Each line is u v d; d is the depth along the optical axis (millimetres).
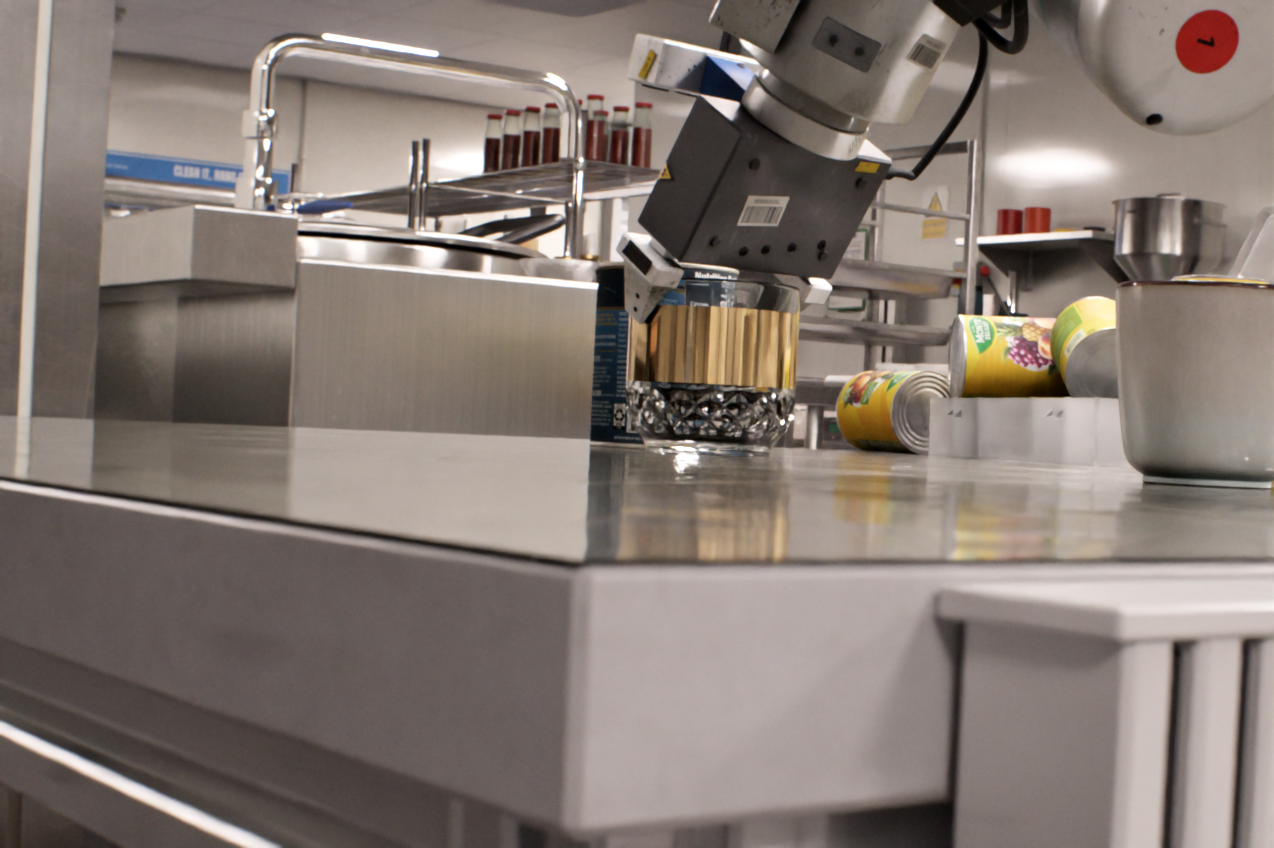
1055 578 263
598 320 1252
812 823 252
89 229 1496
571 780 217
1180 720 239
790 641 234
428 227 10691
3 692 408
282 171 10144
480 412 1832
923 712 249
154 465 461
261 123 1891
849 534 300
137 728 334
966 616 244
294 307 1716
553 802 218
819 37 990
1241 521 443
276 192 1905
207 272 1660
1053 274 7305
